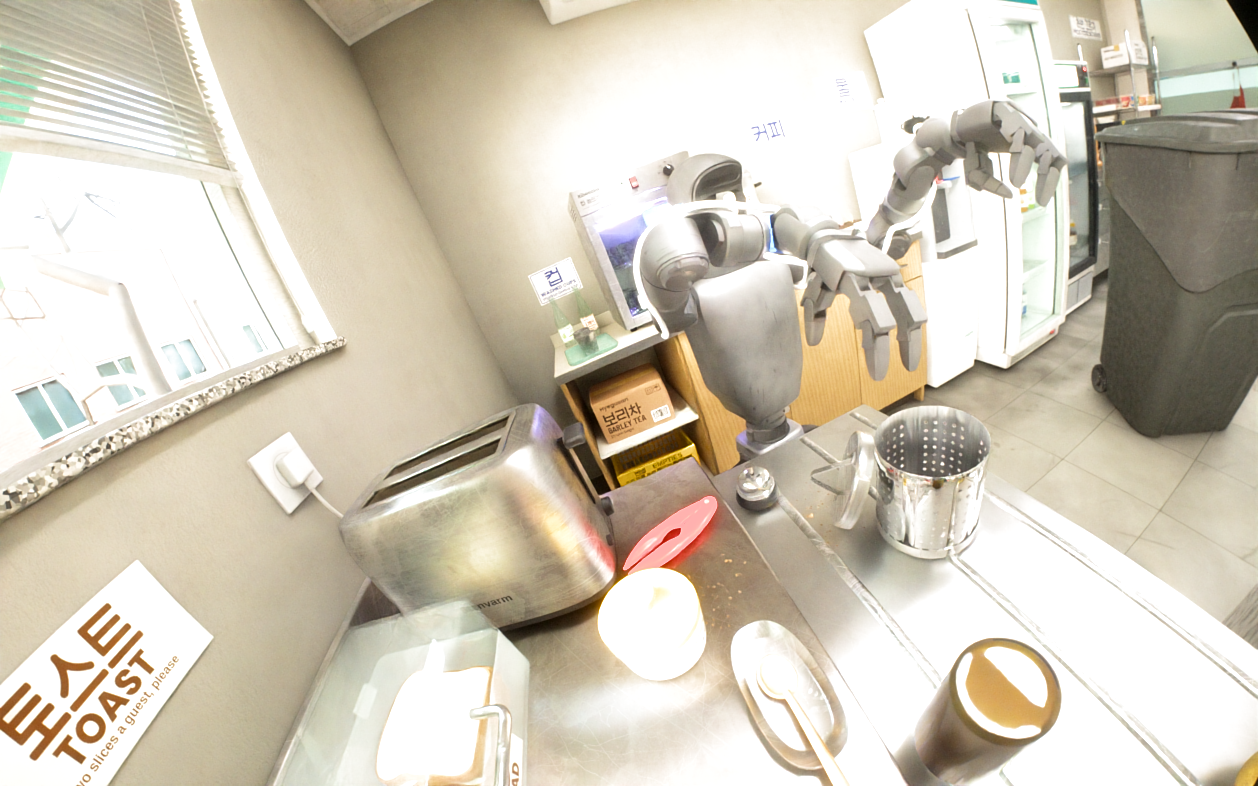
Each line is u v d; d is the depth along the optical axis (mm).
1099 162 1144
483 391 1393
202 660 213
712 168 469
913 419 328
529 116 1363
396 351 846
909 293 282
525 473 314
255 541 328
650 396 1464
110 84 203
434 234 1518
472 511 311
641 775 209
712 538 394
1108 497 677
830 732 182
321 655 342
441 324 1220
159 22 258
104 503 181
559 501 334
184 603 222
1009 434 1124
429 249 1378
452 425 1007
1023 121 185
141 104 260
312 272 602
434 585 343
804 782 164
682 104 1397
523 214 1534
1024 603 202
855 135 1485
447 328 1265
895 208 421
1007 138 208
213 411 328
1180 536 430
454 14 1124
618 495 540
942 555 279
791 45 1287
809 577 348
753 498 462
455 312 1423
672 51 1289
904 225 424
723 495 521
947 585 260
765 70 1341
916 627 247
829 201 1623
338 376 597
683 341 1307
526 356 1792
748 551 357
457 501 308
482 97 1304
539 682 312
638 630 265
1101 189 1108
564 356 1522
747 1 1189
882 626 265
